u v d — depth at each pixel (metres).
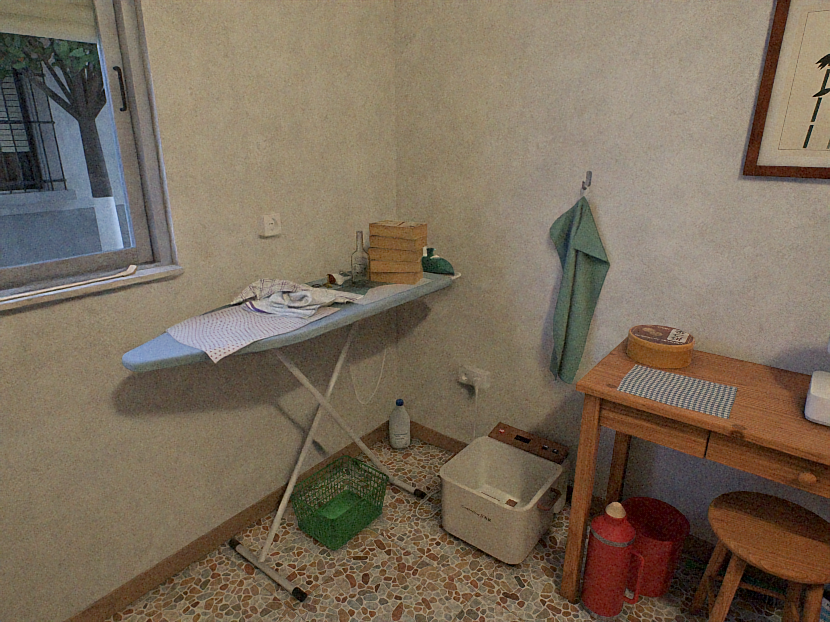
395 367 2.515
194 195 1.550
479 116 1.927
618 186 1.690
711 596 1.467
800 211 1.418
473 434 2.256
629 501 1.758
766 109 1.391
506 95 1.843
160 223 1.518
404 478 2.245
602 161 1.701
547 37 1.709
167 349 1.309
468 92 1.930
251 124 1.649
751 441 1.198
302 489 1.970
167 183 1.480
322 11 1.772
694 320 1.651
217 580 1.732
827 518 1.563
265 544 1.784
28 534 1.382
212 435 1.772
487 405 2.242
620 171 1.675
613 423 1.427
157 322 1.540
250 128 1.649
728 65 1.435
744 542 1.287
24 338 1.284
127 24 1.347
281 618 1.598
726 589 1.333
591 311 1.845
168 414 1.628
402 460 2.368
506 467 2.066
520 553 1.760
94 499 1.501
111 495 1.538
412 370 2.463
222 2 1.498
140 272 1.472
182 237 1.547
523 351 2.064
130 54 1.367
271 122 1.705
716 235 1.555
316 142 1.865
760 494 1.457
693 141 1.530
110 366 1.460
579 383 1.429
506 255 2.003
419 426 2.514
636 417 1.383
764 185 1.453
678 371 1.502
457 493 1.827
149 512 1.646
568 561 1.624
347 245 2.093
